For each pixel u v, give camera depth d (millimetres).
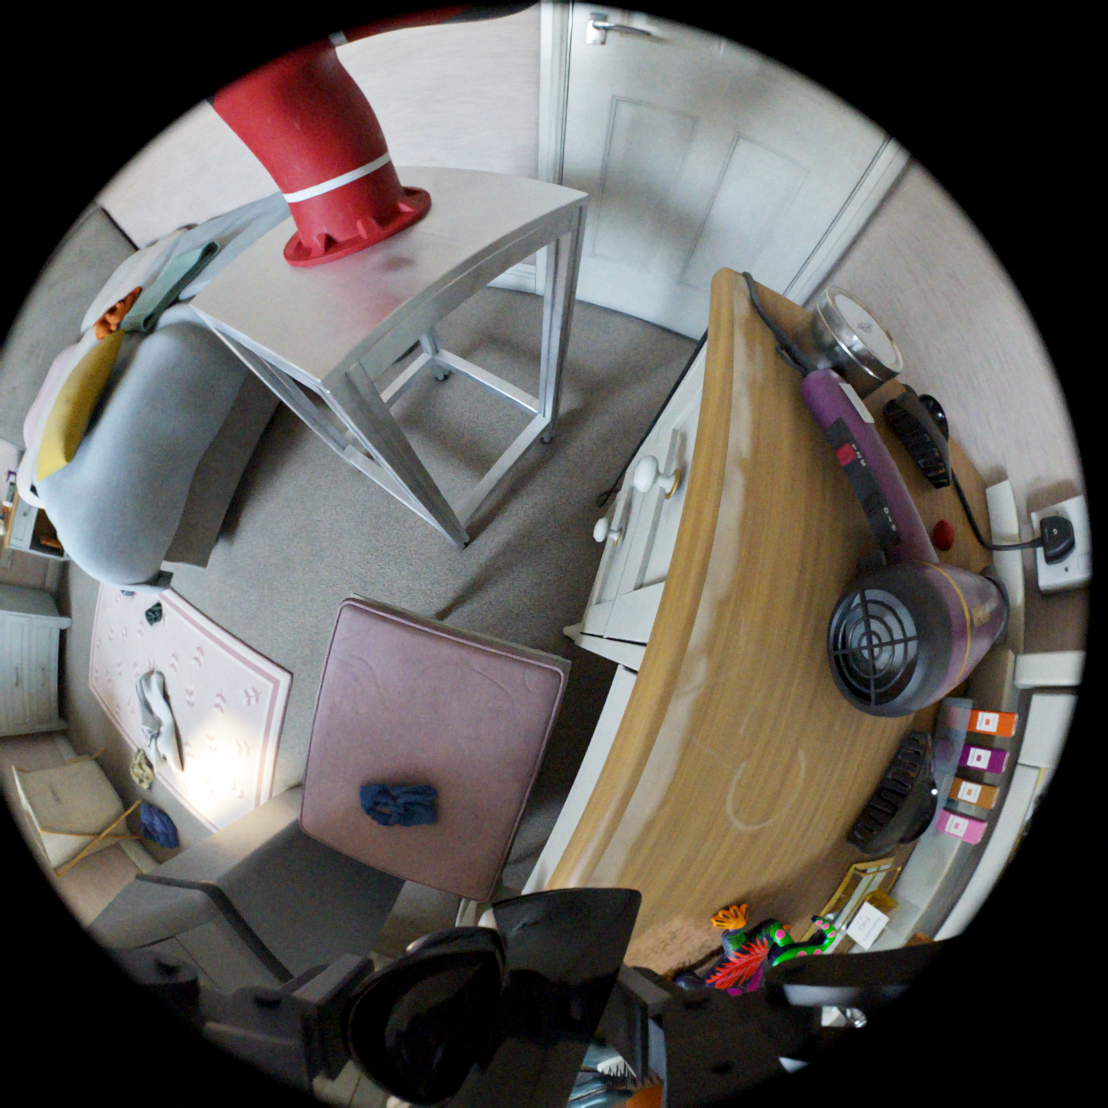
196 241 533
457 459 971
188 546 754
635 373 1019
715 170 406
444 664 437
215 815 779
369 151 164
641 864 130
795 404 168
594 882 128
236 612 906
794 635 146
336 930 376
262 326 245
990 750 69
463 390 1009
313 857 472
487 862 391
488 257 273
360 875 551
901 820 93
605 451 973
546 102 332
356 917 444
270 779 817
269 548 937
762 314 173
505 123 420
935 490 161
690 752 139
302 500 959
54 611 778
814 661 144
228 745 830
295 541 939
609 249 809
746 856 127
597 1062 79
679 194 526
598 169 528
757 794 134
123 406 389
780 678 143
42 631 656
